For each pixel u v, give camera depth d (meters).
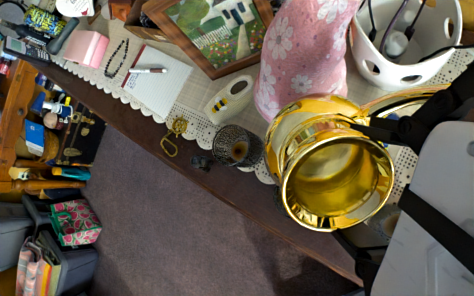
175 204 1.416
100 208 1.721
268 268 1.144
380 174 0.136
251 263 1.184
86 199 1.811
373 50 0.230
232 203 0.423
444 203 0.068
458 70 0.282
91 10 0.668
